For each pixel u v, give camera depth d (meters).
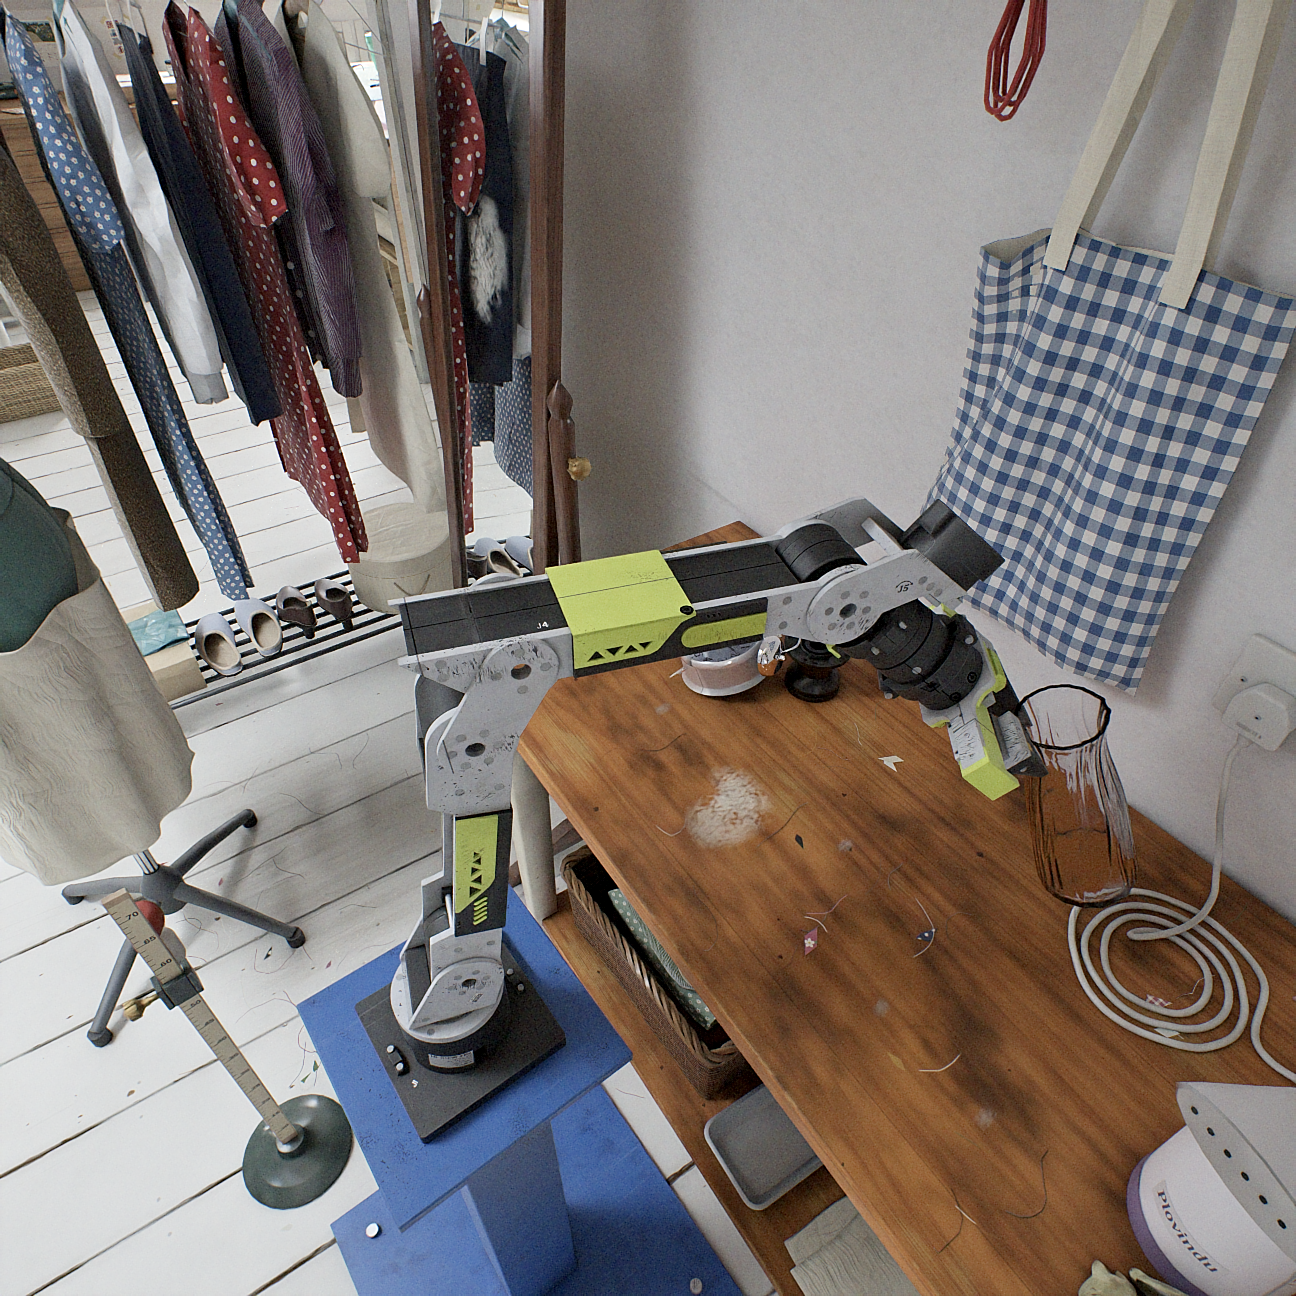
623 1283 1.257
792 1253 1.127
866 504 0.577
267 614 2.185
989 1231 0.616
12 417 3.328
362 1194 1.353
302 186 1.476
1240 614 0.752
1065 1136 0.664
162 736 1.335
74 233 1.598
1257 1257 0.525
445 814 0.628
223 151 1.492
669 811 0.898
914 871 0.844
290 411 1.855
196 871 1.800
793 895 0.823
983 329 0.812
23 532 1.074
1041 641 0.860
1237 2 0.555
